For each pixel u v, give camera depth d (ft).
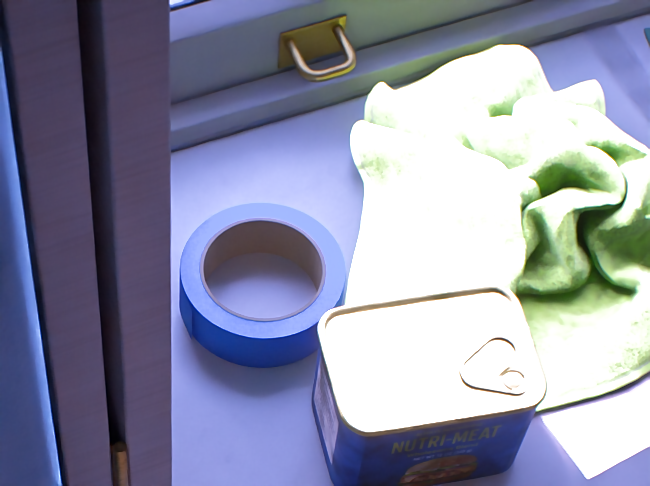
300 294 3.332
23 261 1.724
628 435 3.167
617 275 3.268
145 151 1.900
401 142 3.375
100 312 2.334
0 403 1.929
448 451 2.976
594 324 3.269
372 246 3.376
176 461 3.140
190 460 3.141
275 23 3.417
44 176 1.863
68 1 1.629
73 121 1.798
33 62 1.686
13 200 1.623
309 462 3.139
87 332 2.198
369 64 3.567
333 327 2.960
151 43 1.737
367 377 2.908
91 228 1.993
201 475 3.125
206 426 3.178
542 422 3.183
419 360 2.926
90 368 2.284
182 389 3.220
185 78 3.465
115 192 1.948
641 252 3.309
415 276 3.319
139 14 1.689
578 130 3.342
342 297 3.229
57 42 1.675
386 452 2.931
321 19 3.462
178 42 3.354
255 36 3.430
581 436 3.166
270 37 3.452
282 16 3.405
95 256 2.212
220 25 3.364
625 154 3.284
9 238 1.661
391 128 3.484
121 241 2.043
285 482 3.117
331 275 3.215
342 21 3.483
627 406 3.200
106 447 2.513
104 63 1.741
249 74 3.536
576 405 3.199
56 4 1.625
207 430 3.174
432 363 2.923
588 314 3.288
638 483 3.116
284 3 3.388
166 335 2.291
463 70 3.588
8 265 1.696
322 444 3.131
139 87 1.793
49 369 2.261
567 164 3.221
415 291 3.295
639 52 3.670
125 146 1.877
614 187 3.222
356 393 2.891
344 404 2.877
